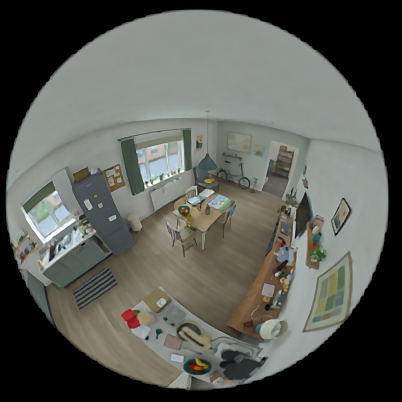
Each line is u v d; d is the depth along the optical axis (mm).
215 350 423
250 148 3919
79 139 1224
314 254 652
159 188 3182
